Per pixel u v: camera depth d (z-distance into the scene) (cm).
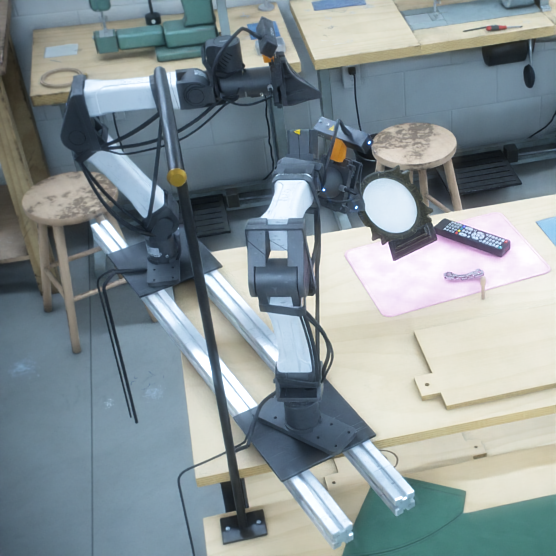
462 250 249.0
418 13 397.9
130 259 243.4
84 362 363.9
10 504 314.4
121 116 418.9
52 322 382.4
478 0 405.2
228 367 219.1
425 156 366.1
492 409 205.9
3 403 349.3
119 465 324.6
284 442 194.4
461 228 252.3
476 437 285.0
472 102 457.5
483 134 467.8
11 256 384.3
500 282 238.4
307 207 184.9
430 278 240.7
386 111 450.0
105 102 216.3
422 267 244.2
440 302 233.4
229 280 243.4
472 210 263.0
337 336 225.7
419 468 275.2
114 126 425.4
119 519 307.6
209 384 213.4
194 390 213.9
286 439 195.0
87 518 308.6
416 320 228.9
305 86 223.7
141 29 372.1
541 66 455.8
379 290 237.8
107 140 221.9
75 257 380.0
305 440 193.6
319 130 202.9
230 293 232.6
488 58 412.5
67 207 348.0
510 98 460.9
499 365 214.3
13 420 342.7
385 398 209.6
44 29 397.0
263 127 440.7
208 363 214.0
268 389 213.1
